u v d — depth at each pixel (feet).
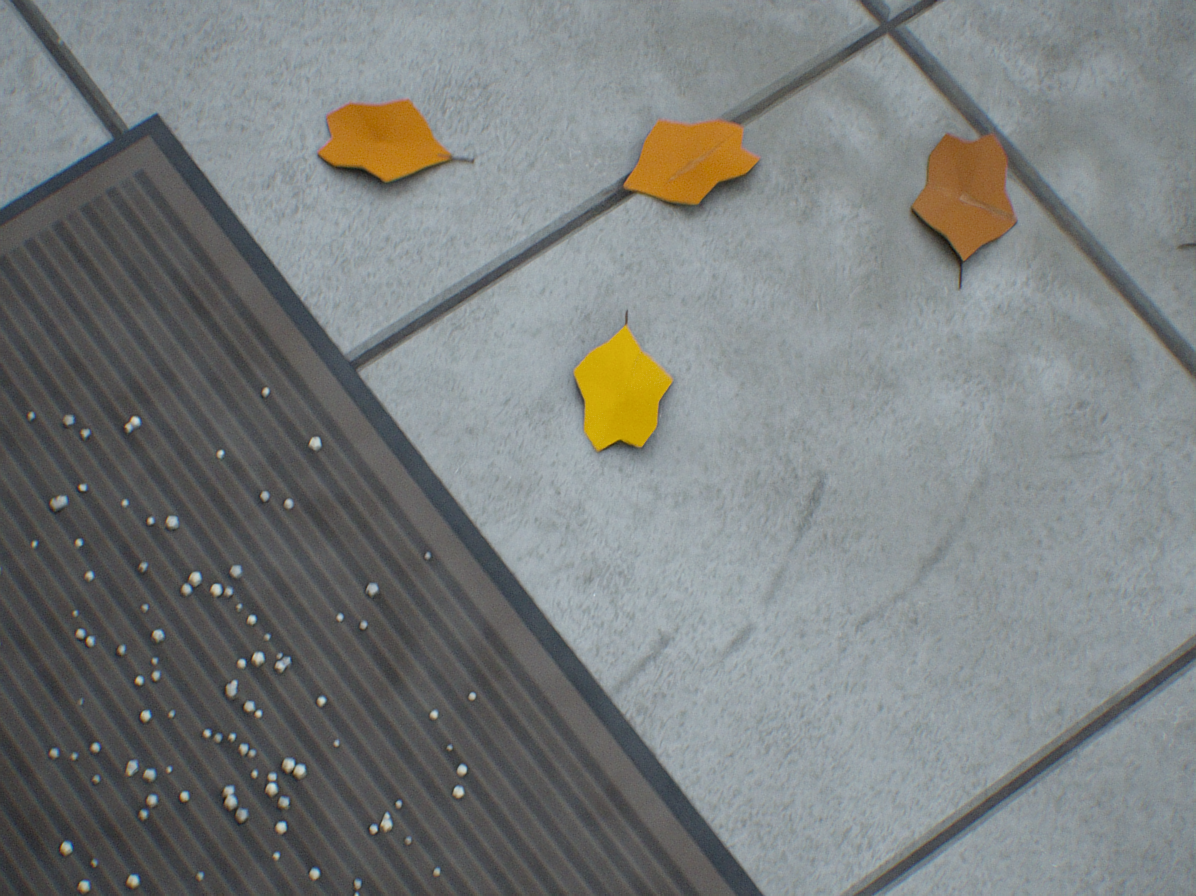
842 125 5.878
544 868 5.249
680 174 5.824
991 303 5.729
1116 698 5.423
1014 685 5.424
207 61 5.916
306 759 5.322
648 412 5.596
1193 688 5.426
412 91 5.895
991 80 5.924
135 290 5.685
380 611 5.435
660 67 5.924
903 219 5.797
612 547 5.519
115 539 5.483
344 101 5.884
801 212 5.800
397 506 5.517
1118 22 5.984
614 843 5.269
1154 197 5.826
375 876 5.239
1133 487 5.581
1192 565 5.521
